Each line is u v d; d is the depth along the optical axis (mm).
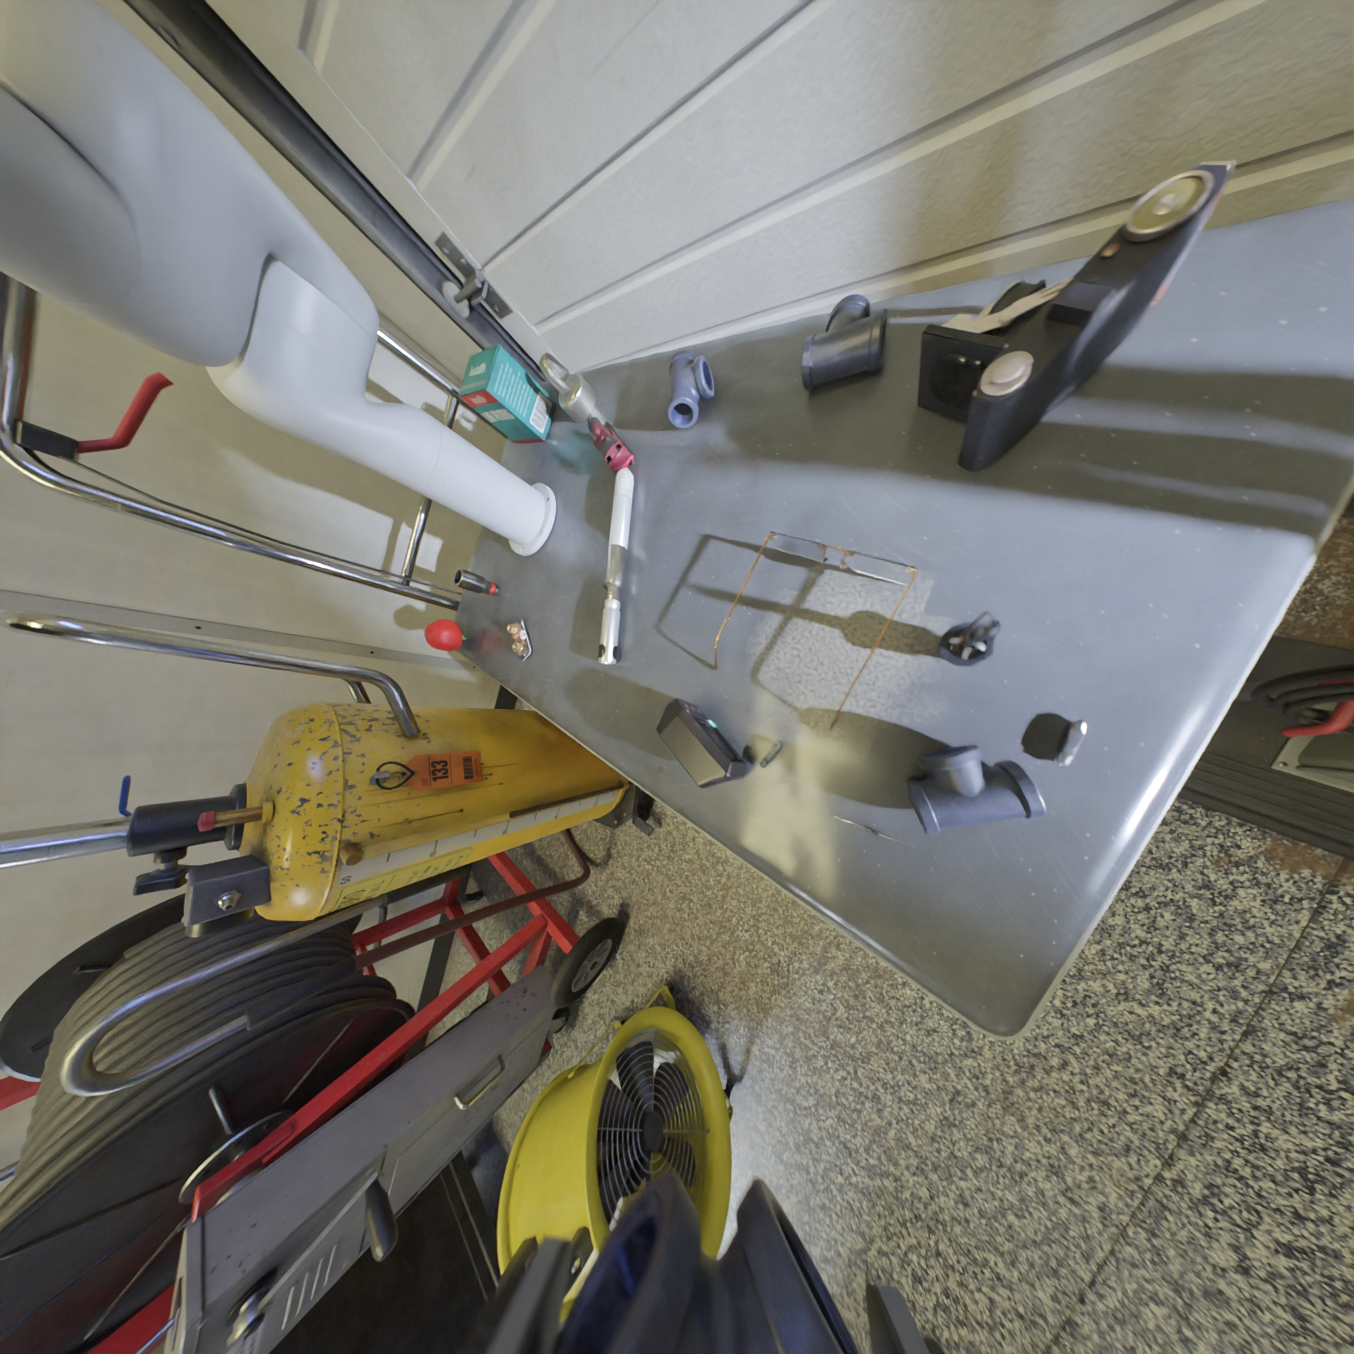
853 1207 639
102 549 577
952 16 223
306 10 313
